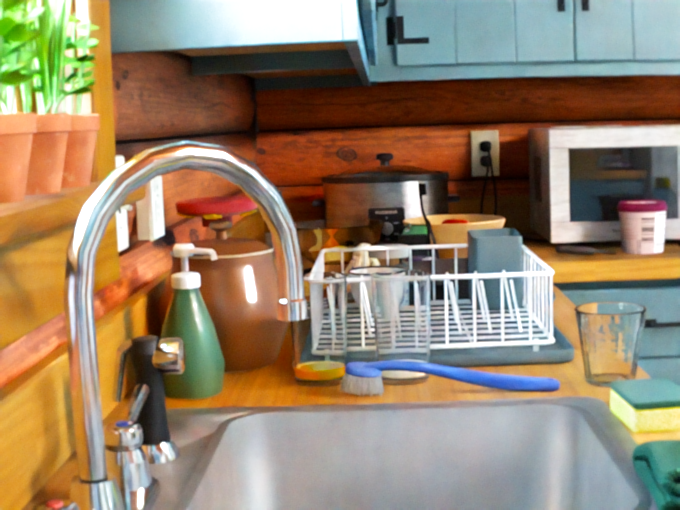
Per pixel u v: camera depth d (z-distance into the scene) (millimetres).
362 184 2617
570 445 1135
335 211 2662
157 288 1476
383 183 2610
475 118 2935
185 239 1883
